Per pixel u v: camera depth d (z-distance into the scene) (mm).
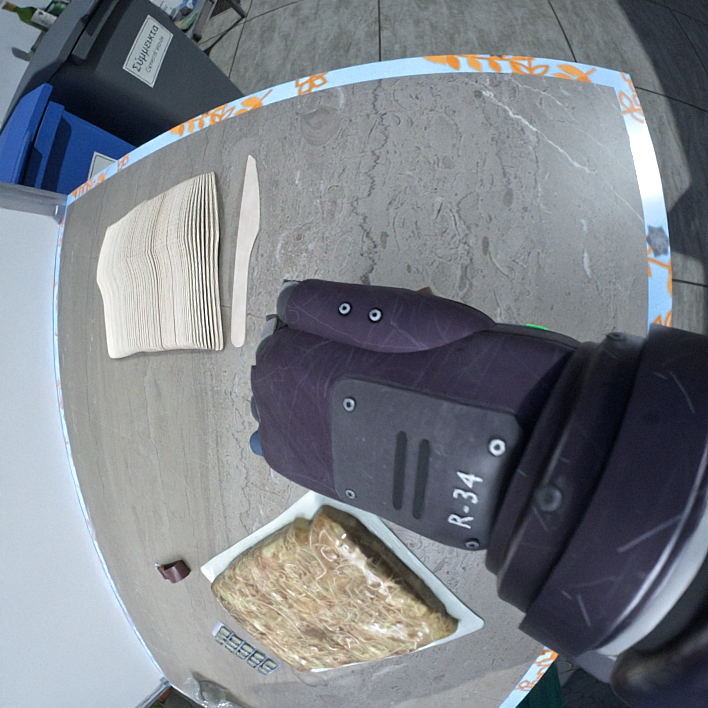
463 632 204
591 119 140
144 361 288
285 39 1027
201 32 1195
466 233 182
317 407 72
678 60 451
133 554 362
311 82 204
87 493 393
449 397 55
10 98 444
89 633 347
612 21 532
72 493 405
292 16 1001
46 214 332
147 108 630
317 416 73
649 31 465
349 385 66
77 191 337
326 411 71
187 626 347
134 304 268
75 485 413
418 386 59
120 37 420
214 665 350
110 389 319
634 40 521
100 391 330
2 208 252
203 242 231
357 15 906
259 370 84
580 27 608
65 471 398
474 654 202
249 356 241
